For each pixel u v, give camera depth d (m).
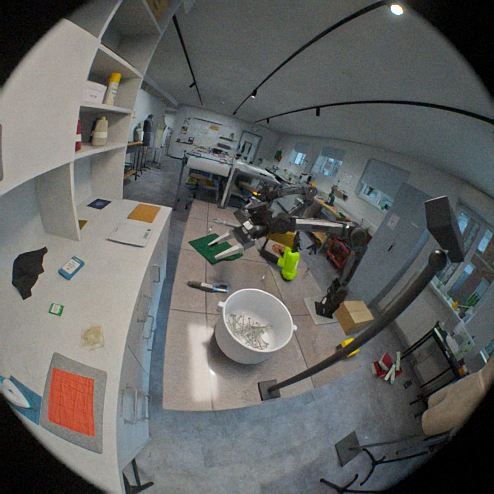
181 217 2.554
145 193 2.849
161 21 0.331
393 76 0.570
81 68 0.164
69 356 0.224
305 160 5.020
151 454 0.302
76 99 0.237
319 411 0.778
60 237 0.513
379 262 1.990
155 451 0.331
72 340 0.266
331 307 0.649
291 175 5.189
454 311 0.831
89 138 0.600
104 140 0.585
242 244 0.562
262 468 0.366
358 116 1.761
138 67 0.519
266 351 0.329
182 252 0.746
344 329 1.445
